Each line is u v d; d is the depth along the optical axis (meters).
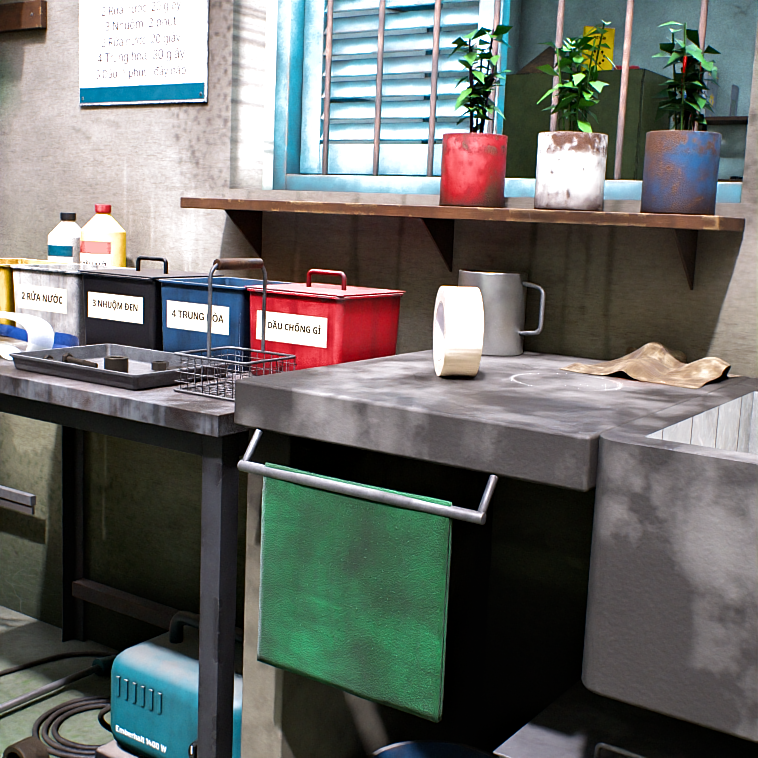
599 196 1.582
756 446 1.424
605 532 1.065
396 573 1.176
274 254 2.043
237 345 1.688
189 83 2.116
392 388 1.306
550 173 1.573
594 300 1.682
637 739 1.349
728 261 1.558
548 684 1.799
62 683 2.193
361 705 1.541
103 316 1.852
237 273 2.102
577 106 1.576
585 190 1.564
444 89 1.997
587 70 1.604
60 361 1.636
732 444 1.359
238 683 1.715
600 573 1.073
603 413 1.195
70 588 2.452
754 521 0.979
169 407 1.398
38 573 2.559
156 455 2.285
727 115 5.511
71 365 1.556
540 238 1.724
